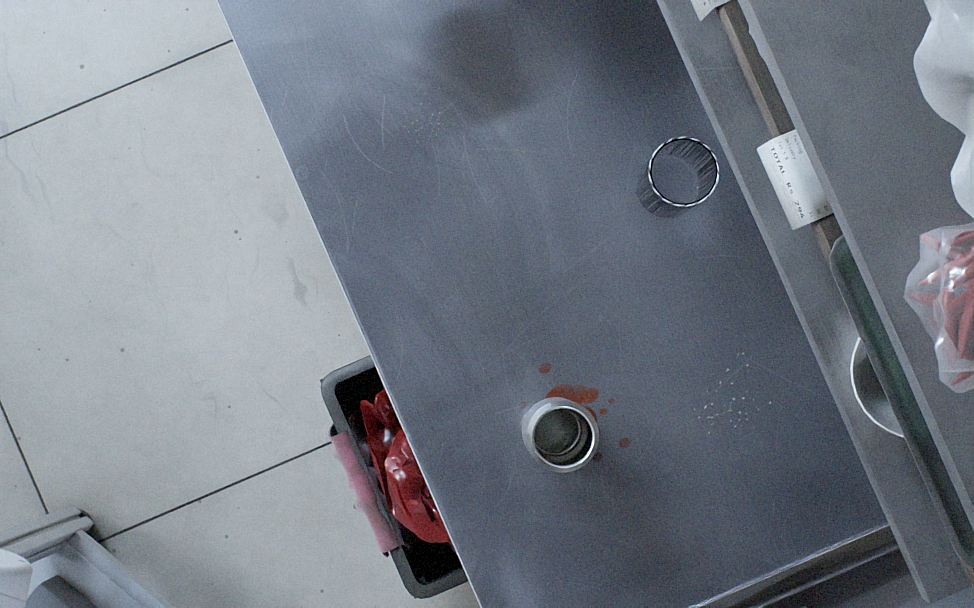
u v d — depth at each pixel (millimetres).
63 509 2563
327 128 1827
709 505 1820
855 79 1157
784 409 1825
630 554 1817
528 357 1822
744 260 1829
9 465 2653
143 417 2659
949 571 1427
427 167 1827
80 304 2663
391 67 1830
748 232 1831
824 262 1434
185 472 2657
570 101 1832
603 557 1816
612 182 1830
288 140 1826
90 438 2656
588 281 1826
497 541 1815
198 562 2653
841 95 1156
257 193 2673
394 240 1824
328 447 2662
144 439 2657
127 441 2657
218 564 2653
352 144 1827
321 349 2667
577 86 1833
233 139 2675
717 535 1819
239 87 2678
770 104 1352
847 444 1825
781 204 1391
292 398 2664
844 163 1155
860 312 1338
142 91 2675
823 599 1878
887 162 1155
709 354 1825
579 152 1830
